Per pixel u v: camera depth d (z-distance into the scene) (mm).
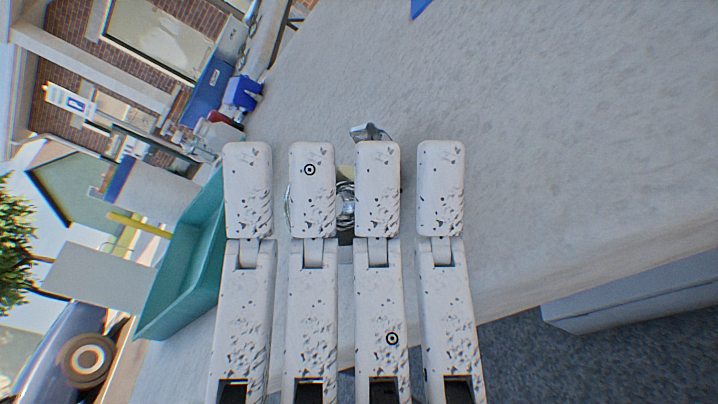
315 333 117
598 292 779
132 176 806
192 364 544
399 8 463
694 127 158
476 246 223
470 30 320
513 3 288
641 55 189
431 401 111
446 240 131
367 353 114
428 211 127
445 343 116
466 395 112
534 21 261
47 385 5630
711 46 165
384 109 387
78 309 6343
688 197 152
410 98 354
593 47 214
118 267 790
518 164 223
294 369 112
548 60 237
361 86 460
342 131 451
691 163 154
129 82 5163
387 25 472
